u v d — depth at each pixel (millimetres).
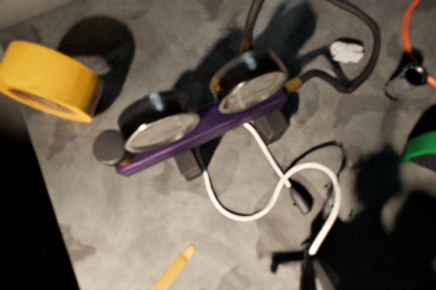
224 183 398
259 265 374
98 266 377
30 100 388
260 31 449
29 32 457
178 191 397
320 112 418
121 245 383
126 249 381
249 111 320
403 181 394
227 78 249
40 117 425
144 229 387
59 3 466
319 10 456
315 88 427
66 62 332
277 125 349
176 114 240
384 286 365
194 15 458
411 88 382
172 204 393
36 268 834
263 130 380
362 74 421
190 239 383
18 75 315
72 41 452
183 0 464
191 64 439
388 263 371
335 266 372
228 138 412
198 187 398
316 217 386
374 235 379
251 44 320
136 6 464
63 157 411
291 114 418
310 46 442
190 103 259
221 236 383
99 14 462
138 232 386
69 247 383
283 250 377
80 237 386
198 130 316
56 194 399
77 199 397
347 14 453
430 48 438
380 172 398
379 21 449
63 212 393
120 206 394
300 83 337
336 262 373
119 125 252
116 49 447
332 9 456
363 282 367
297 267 372
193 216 389
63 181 403
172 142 313
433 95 421
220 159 406
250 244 380
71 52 447
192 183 399
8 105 636
